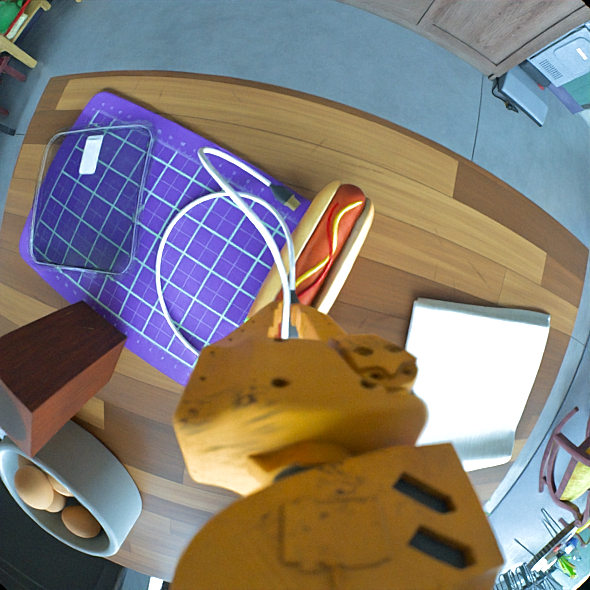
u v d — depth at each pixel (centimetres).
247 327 11.6
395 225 21.5
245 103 19.5
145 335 21.2
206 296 21.1
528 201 21.8
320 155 20.4
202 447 6.3
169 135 19.1
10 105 74.9
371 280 22.0
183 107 19.1
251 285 21.2
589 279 106.7
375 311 22.3
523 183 96.6
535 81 79.3
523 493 127.6
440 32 74.7
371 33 84.1
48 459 16.2
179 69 82.9
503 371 23.7
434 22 70.5
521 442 26.3
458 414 24.0
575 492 83.9
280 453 6.3
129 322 21.0
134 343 21.3
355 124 20.2
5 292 20.0
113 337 19.5
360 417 5.9
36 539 43.2
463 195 21.4
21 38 63.8
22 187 18.7
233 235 20.6
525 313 23.2
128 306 20.8
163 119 18.9
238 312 21.4
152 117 18.8
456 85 88.9
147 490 23.9
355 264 21.7
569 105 88.2
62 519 18.5
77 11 68.7
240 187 20.1
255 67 84.9
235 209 20.3
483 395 23.9
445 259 22.1
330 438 6.1
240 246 20.7
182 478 23.7
